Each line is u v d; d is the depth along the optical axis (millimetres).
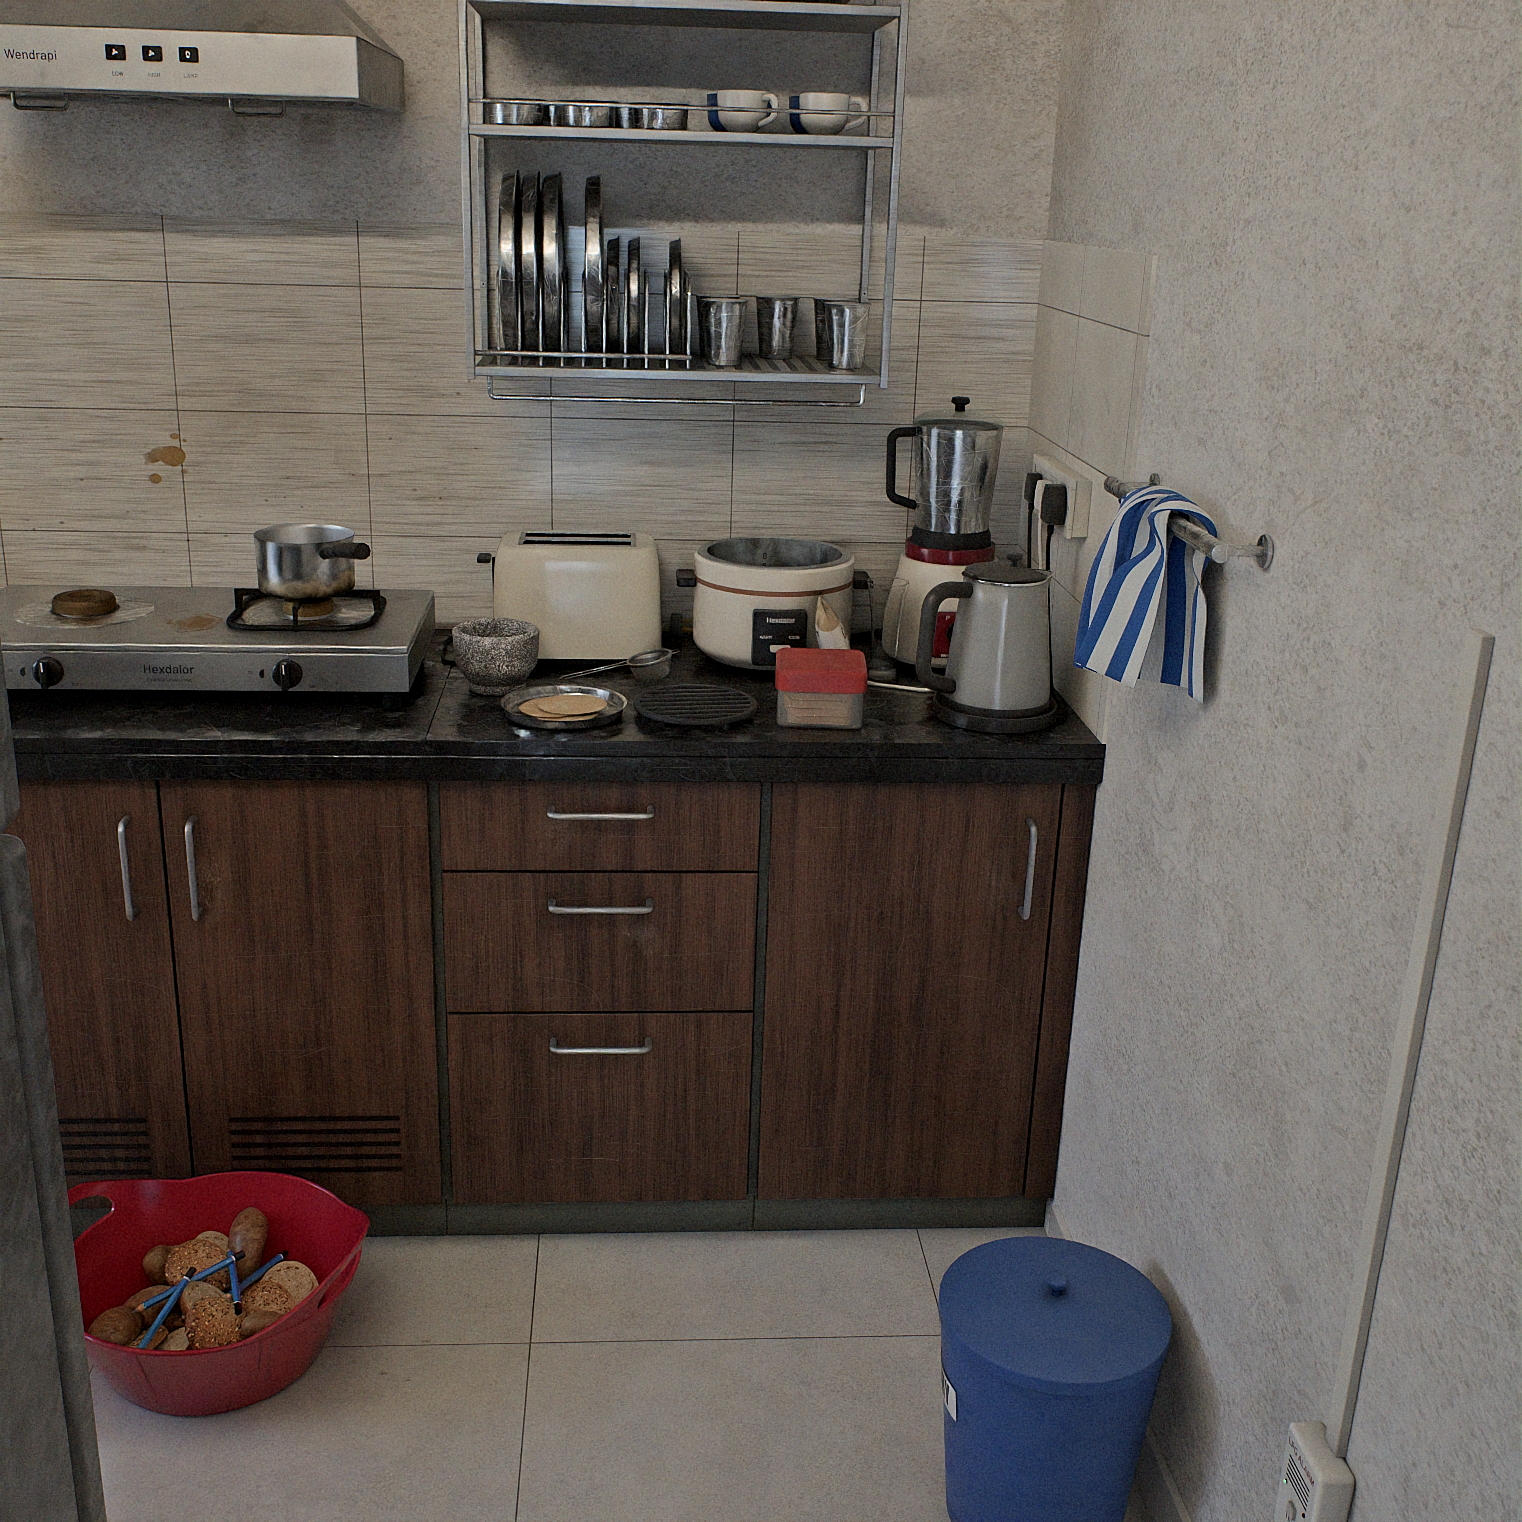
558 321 2436
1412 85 1442
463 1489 2105
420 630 2506
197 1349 2115
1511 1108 1273
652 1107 2511
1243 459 1831
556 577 2576
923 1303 2482
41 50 2084
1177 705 2044
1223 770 1886
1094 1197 2390
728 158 2621
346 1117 2482
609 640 2613
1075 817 2400
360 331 2663
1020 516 2829
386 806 2327
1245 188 1829
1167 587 1947
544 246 2389
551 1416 2233
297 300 2641
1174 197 2065
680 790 2347
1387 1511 1474
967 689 2383
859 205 2657
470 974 2419
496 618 2539
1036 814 2394
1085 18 2470
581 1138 2521
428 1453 2163
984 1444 1952
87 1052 2421
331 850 2343
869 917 2431
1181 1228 2019
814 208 2654
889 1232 2648
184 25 2091
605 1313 2439
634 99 2584
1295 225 1692
